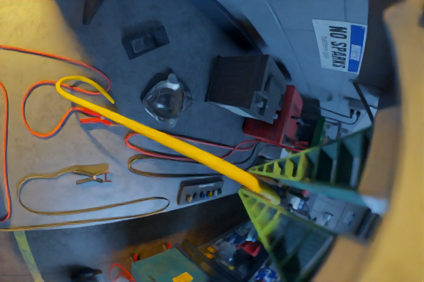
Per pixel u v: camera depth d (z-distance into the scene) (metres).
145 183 0.471
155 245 1.487
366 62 0.360
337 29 0.305
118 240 1.143
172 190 0.562
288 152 1.272
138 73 0.359
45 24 0.166
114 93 0.333
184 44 0.421
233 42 0.562
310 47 0.461
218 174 0.747
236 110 0.560
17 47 0.139
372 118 0.470
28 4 0.114
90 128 0.316
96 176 0.341
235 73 0.481
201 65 0.491
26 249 0.558
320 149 0.057
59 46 0.209
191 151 0.106
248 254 2.393
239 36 0.520
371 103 0.601
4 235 0.436
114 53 0.300
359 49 0.325
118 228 1.121
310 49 0.473
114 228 1.093
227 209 2.420
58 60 0.219
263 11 0.375
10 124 0.177
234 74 0.483
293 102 0.653
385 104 0.403
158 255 1.337
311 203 4.955
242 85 0.464
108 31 0.270
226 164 0.100
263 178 0.090
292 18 0.357
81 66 0.259
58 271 0.747
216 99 0.522
